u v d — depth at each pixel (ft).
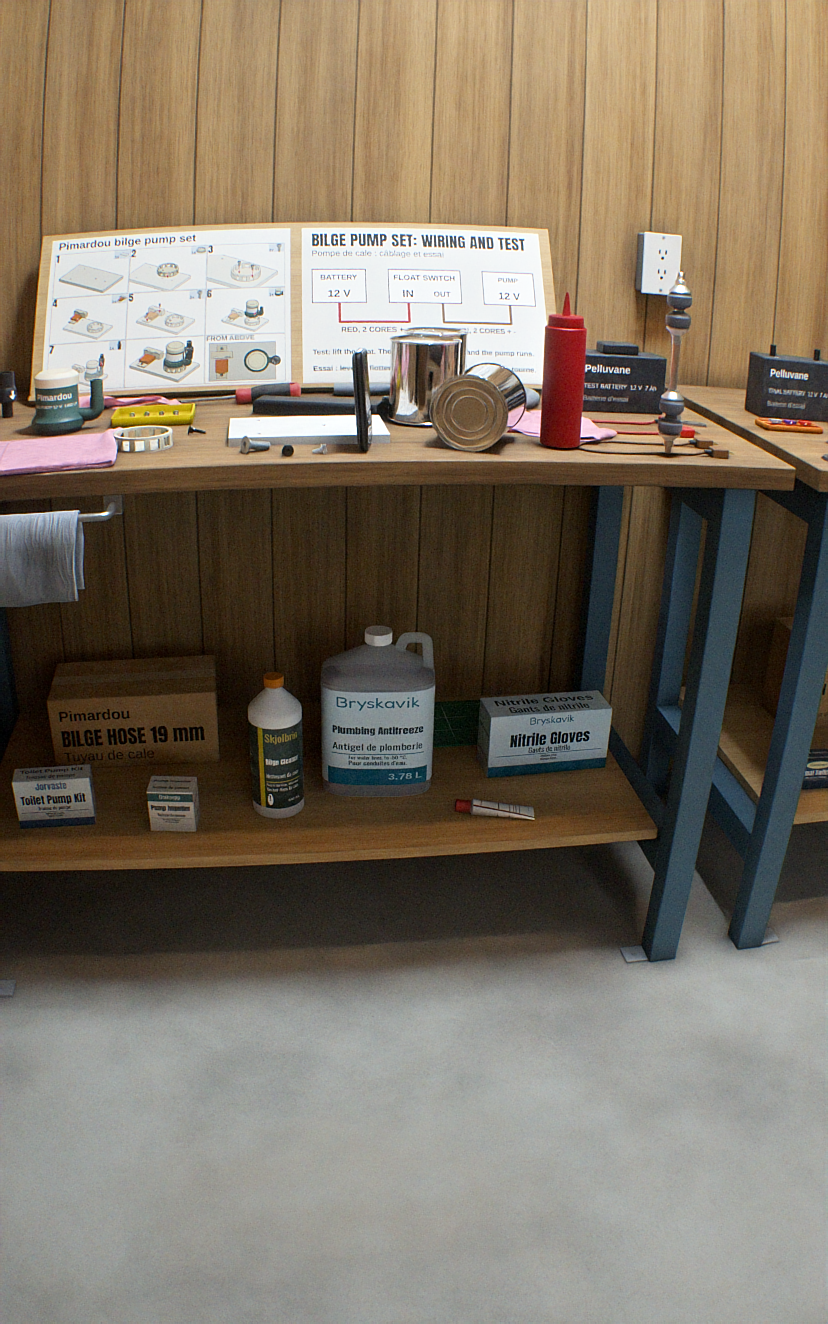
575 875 6.592
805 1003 5.445
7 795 5.720
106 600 6.564
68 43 5.010
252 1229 4.052
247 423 4.688
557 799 5.928
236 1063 5.005
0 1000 5.254
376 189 5.729
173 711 5.987
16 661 6.635
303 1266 3.885
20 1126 4.450
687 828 5.432
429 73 5.449
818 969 5.709
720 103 5.723
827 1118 4.635
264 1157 4.449
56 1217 3.977
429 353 4.695
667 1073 4.999
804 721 5.264
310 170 5.620
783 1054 5.084
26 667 6.665
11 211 5.414
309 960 5.777
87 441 4.425
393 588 6.835
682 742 5.302
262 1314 3.632
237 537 6.529
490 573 6.892
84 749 5.980
